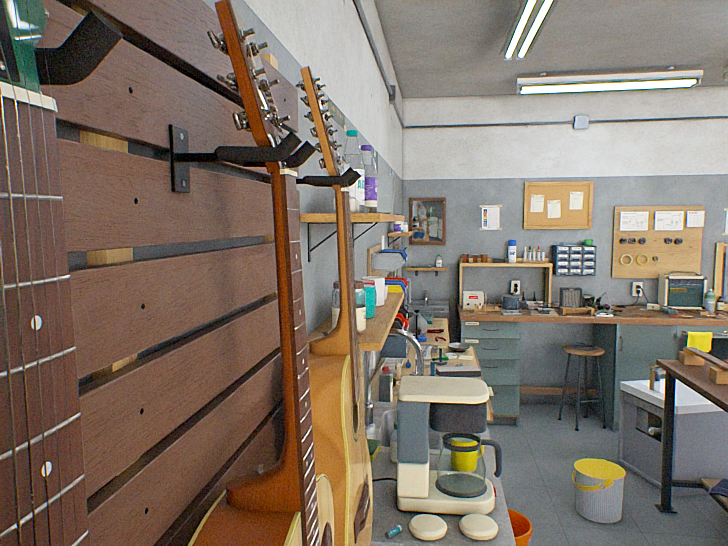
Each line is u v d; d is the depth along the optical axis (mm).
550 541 2911
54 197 233
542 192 4850
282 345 596
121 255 537
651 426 3677
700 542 2920
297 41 1271
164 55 606
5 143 205
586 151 4782
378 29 2955
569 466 3781
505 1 2770
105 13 486
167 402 593
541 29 2896
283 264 586
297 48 1272
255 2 981
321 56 1531
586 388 4648
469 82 4376
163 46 580
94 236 465
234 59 559
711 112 4635
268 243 949
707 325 4183
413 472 1425
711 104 4629
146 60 546
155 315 566
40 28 241
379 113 3045
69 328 243
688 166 4695
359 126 2278
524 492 3422
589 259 4701
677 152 4695
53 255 233
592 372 4956
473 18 2996
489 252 4966
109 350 488
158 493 577
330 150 934
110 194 487
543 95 4782
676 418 3338
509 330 4397
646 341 4276
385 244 3481
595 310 4592
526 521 2596
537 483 3538
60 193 238
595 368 4852
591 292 4890
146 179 546
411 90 4631
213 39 538
